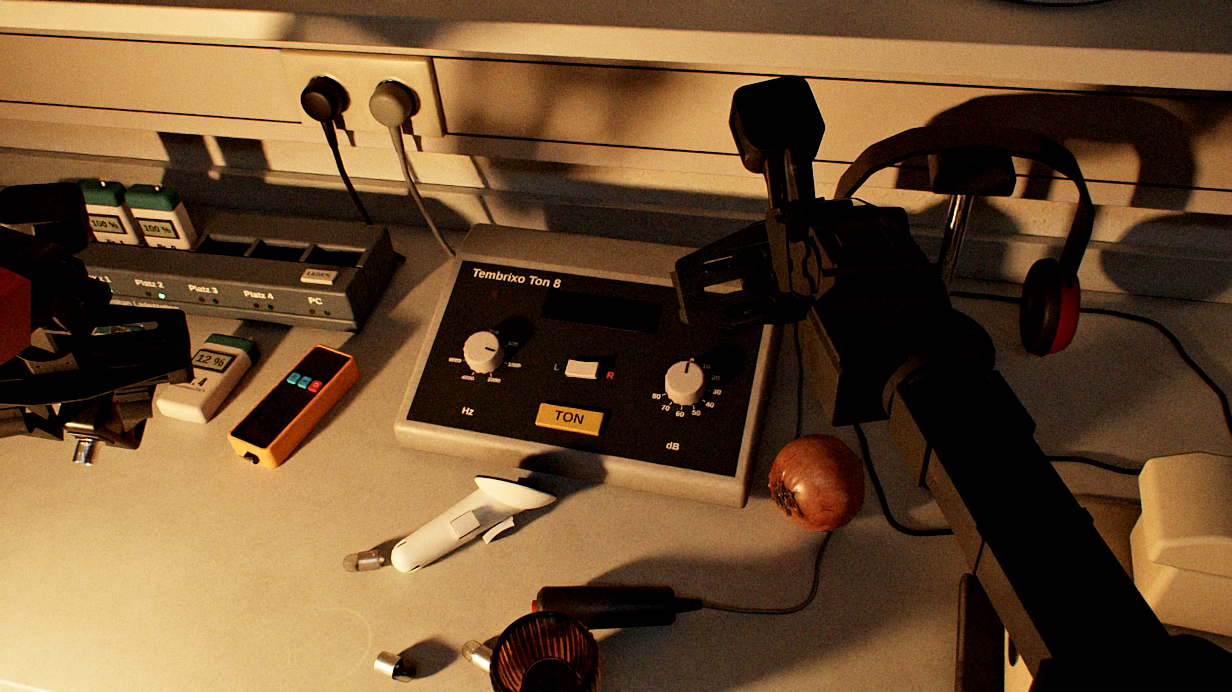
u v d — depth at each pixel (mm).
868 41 508
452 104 912
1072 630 318
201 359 926
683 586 740
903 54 509
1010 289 950
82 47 972
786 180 569
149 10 606
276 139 995
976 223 936
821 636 702
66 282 508
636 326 839
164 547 802
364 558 761
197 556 793
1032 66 497
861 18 523
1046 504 358
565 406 814
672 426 790
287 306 957
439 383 843
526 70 867
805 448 733
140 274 974
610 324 844
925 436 384
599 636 715
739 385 799
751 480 787
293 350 963
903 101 801
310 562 781
